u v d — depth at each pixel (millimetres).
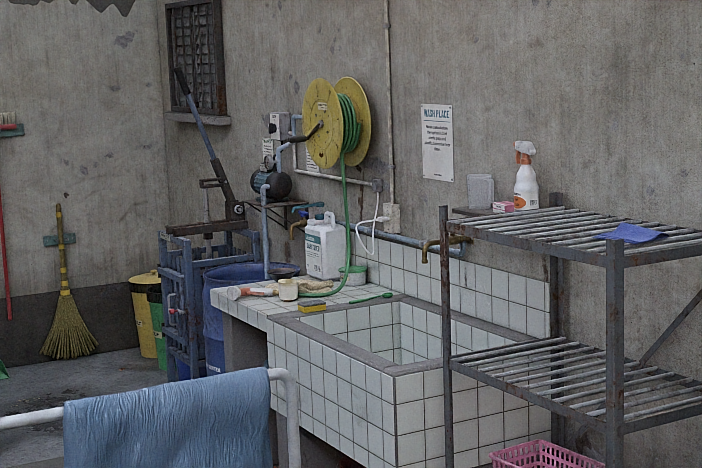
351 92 4632
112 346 6897
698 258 3082
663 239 2900
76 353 6765
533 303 3755
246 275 5370
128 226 6853
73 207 6678
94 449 1879
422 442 3507
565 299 3619
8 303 6506
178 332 5564
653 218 3222
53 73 6525
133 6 6700
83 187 6692
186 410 1954
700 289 3088
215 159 5600
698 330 3112
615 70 3293
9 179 6480
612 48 3294
